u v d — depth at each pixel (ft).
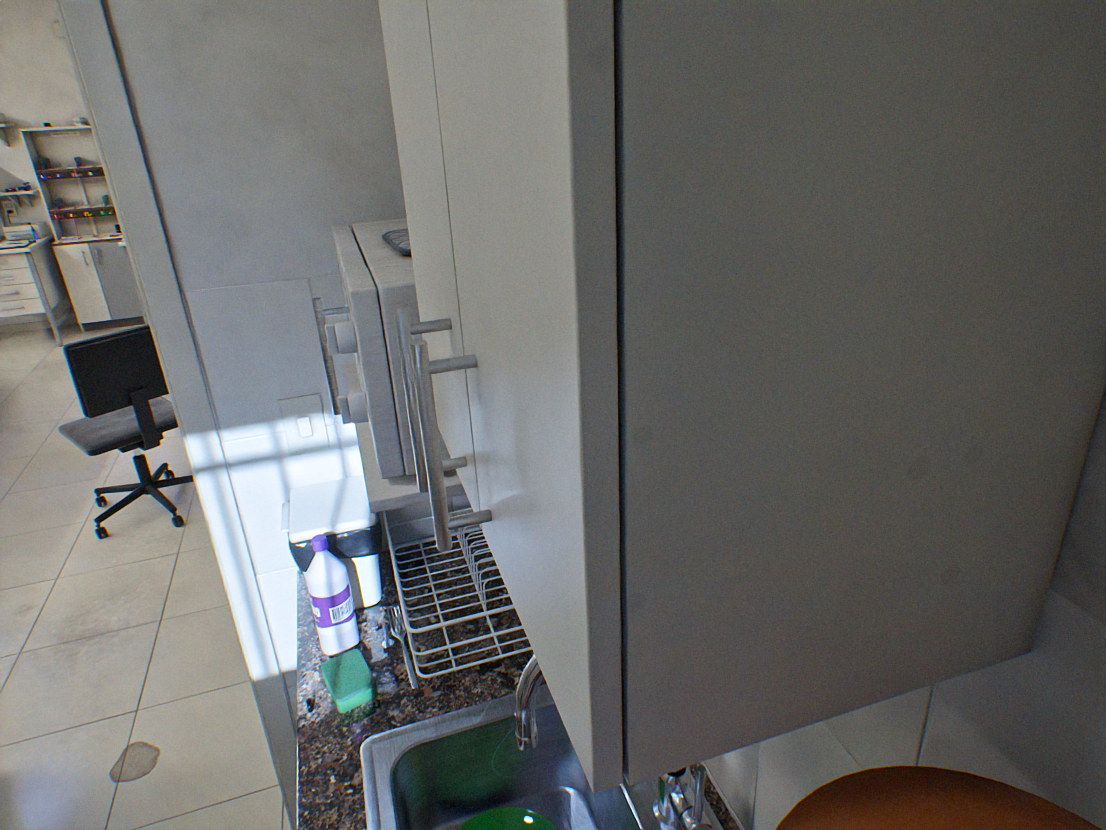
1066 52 0.998
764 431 1.080
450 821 3.768
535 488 1.297
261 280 4.145
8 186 19.390
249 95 3.793
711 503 1.099
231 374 4.282
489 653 4.095
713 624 1.199
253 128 3.853
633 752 1.253
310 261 4.190
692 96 0.854
